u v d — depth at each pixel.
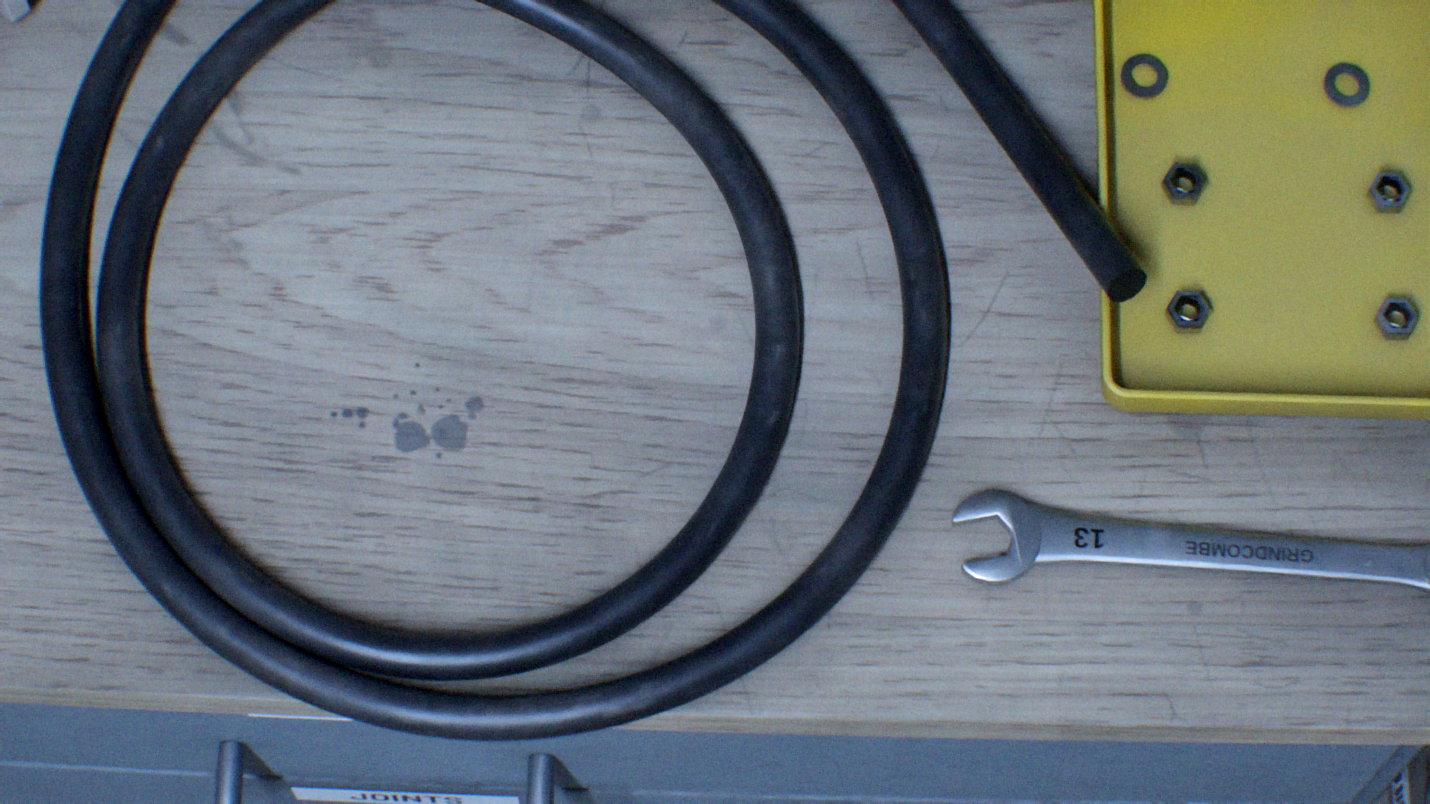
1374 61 1.007
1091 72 1.008
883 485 0.941
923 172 0.995
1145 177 0.991
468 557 0.948
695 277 0.981
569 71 1.007
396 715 0.917
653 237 0.986
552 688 0.933
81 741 1.056
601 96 1.004
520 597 0.943
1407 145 0.995
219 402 0.966
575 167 0.995
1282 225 0.985
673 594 0.933
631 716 0.919
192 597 0.928
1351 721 0.929
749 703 0.931
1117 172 0.991
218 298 0.979
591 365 0.971
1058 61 1.009
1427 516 0.953
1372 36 1.010
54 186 0.978
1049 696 0.932
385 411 0.965
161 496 0.940
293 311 0.977
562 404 0.966
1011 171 0.995
